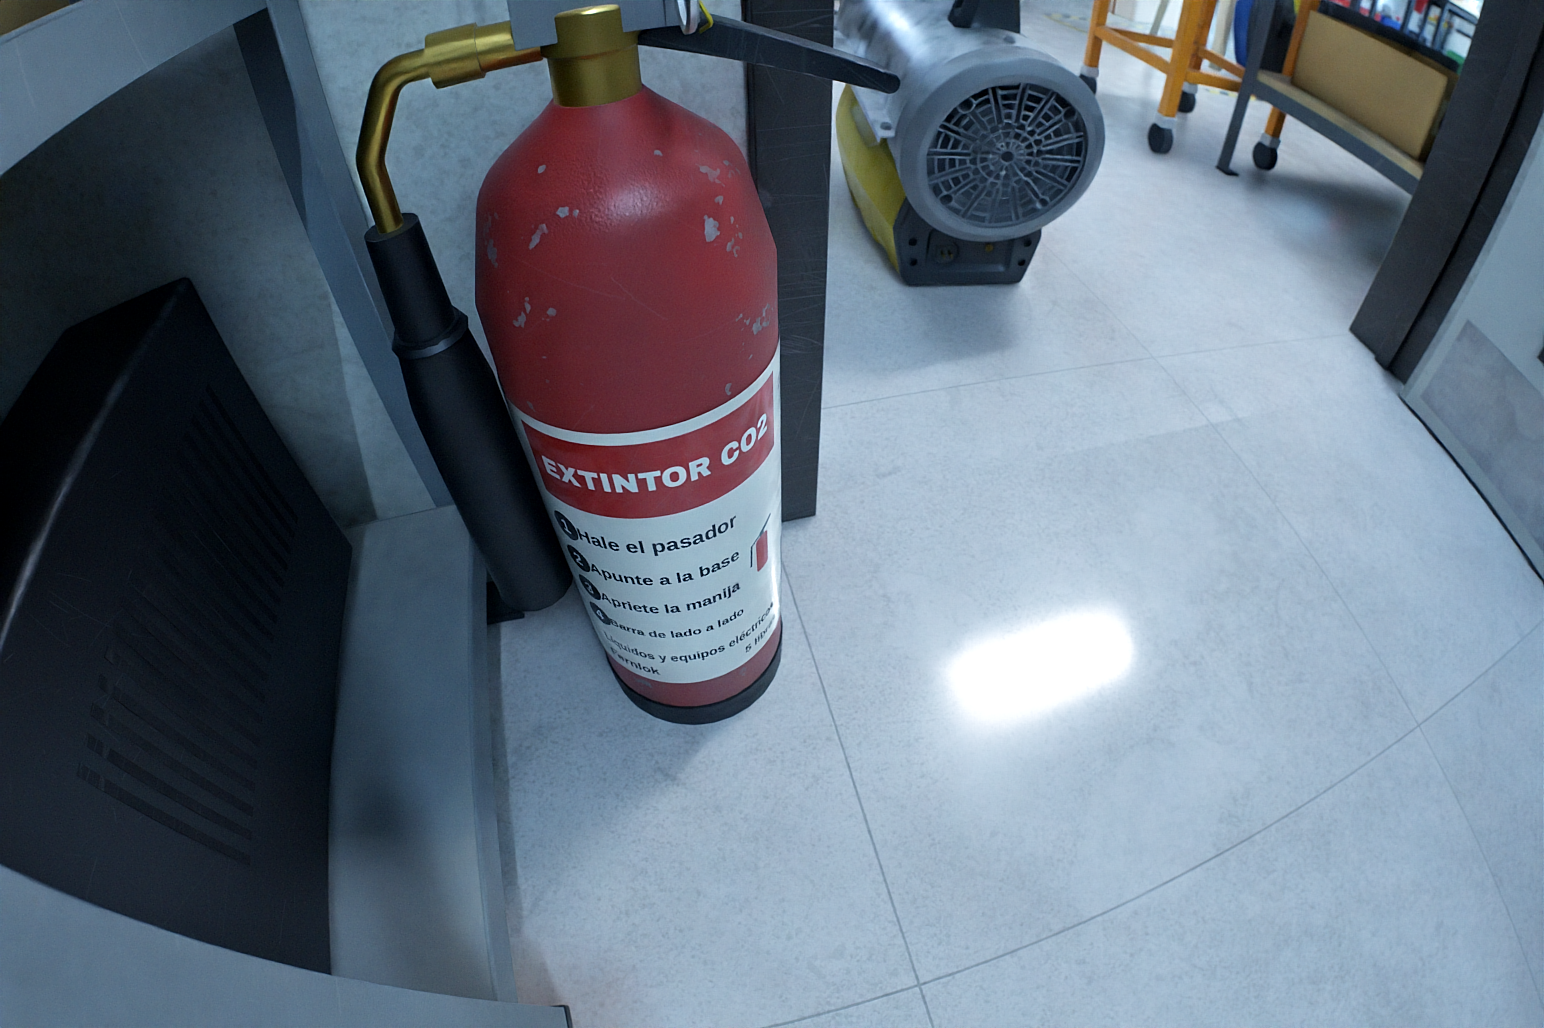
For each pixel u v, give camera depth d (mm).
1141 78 1708
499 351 266
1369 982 321
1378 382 759
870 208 863
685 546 338
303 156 281
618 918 408
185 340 263
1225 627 531
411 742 365
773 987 379
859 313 821
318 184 295
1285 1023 320
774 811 457
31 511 165
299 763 306
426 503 513
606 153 218
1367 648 504
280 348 378
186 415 261
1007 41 598
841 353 771
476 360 298
